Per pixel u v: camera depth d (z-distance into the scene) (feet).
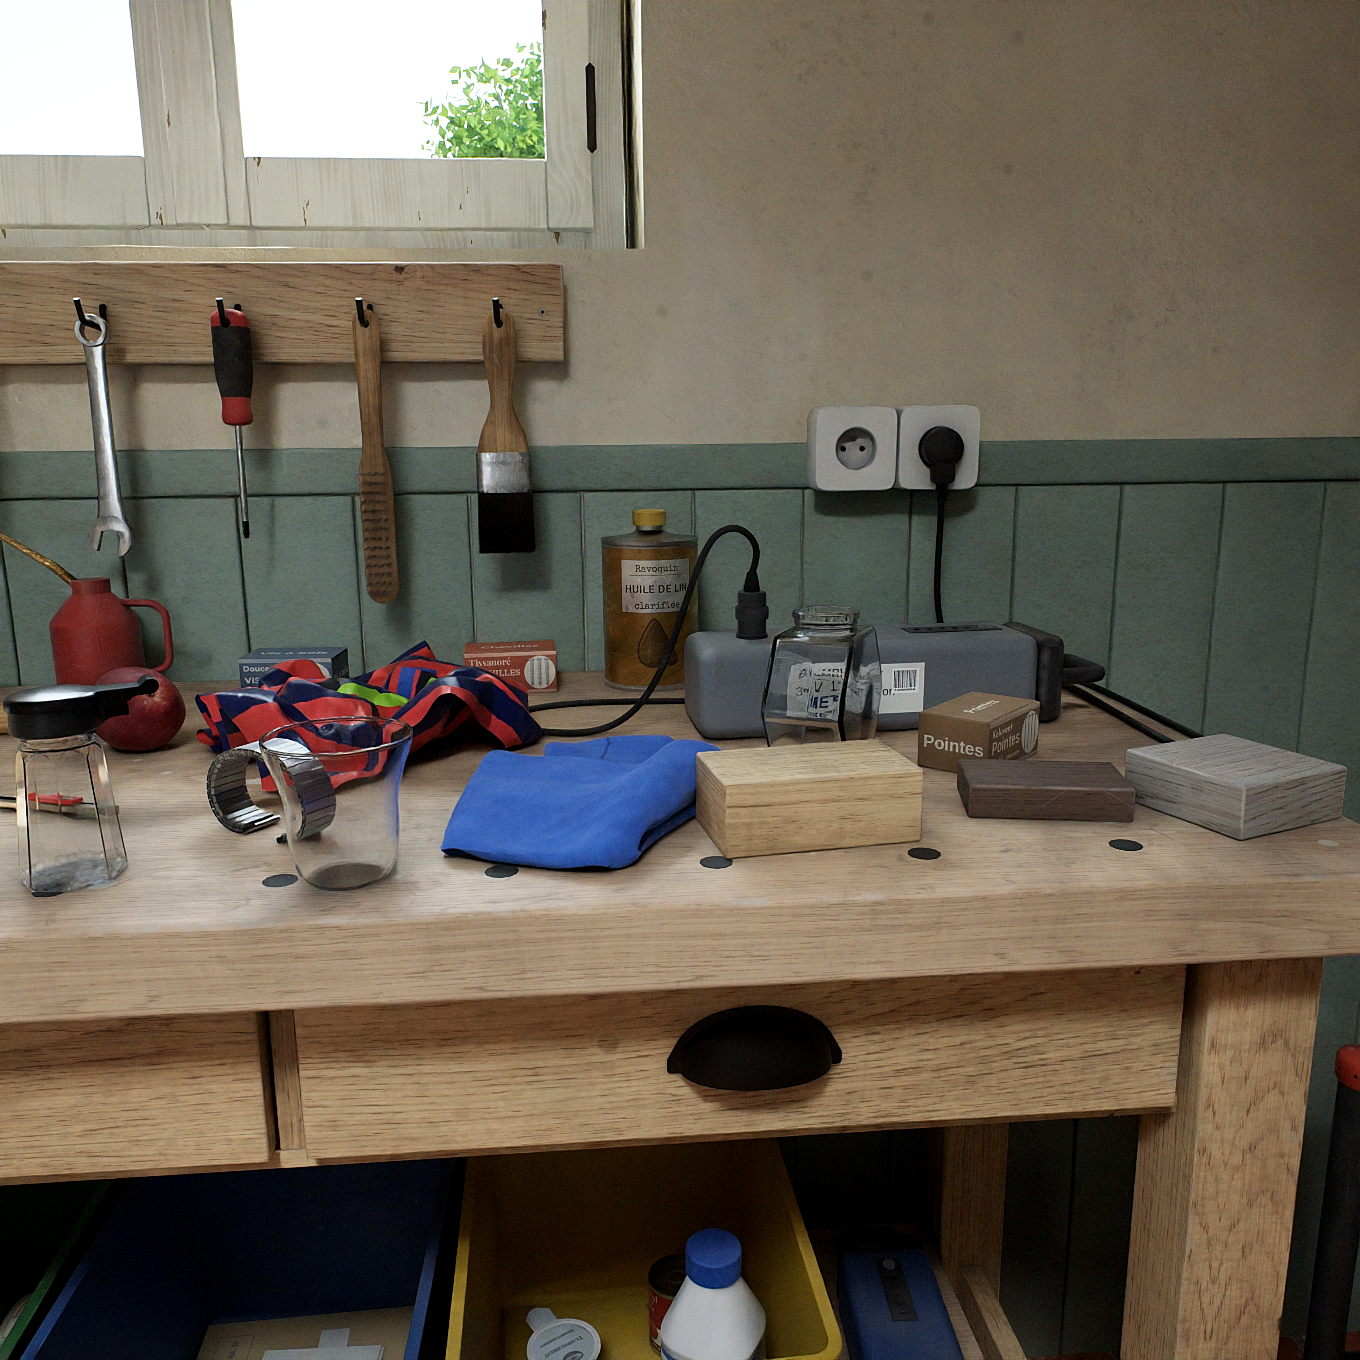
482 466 3.474
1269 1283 2.372
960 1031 2.225
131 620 3.395
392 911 1.901
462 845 2.104
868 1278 3.580
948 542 3.858
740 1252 2.888
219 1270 3.708
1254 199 3.736
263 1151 2.148
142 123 3.846
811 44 3.516
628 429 3.711
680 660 3.501
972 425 3.649
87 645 3.311
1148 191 3.699
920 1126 2.315
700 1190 3.811
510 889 1.988
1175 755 2.364
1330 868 2.045
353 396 3.618
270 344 3.481
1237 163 3.707
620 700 3.322
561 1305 3.788
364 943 1.886
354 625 3.742
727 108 3.532
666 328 3.655
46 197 3.867
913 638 2.974
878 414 3.616
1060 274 3.733
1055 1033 2.245
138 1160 2.130
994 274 3.717
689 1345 2.851
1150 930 2.009
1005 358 3.775
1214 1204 2.319
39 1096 2.086
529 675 3.479
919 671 2.954
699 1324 2.853
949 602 3.903
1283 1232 2.349
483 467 3.474
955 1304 3.797
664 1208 3.807
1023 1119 2.332
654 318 3.645
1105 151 3.664
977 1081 2.252
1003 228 3.689
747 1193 3.740
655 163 3.547
